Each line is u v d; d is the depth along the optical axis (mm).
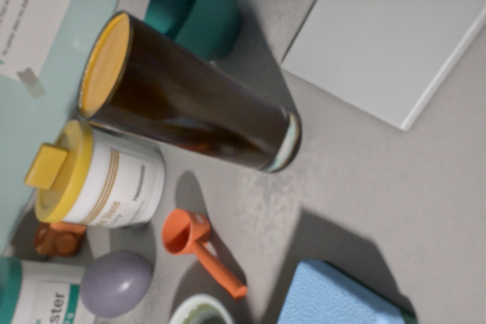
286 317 230
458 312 196
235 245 325
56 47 551
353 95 266
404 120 234
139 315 404
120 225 436
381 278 226
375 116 250
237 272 314
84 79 255
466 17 225
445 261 205
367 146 256
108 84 221
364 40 273
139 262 377
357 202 250
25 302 429
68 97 584
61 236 544
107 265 375
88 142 394
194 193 392
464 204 206
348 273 239
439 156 221
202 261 320
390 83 247
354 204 251
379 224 235
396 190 233
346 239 249
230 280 298
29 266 459
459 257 201
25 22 523
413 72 238
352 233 247
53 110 582
